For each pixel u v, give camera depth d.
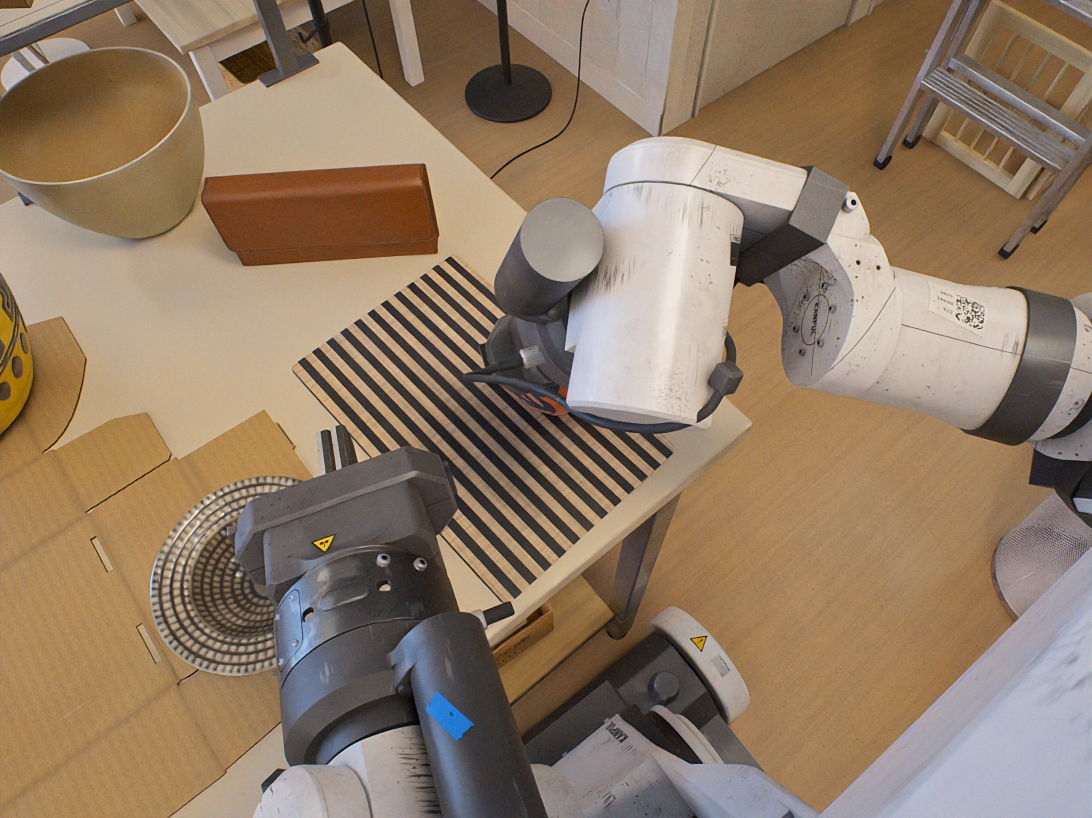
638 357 0.299
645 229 0.305
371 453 0.603
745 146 1.922
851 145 1.926
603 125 1.960
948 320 0.325
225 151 0.778
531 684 1.126
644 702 1.062
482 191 0.748
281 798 0.254
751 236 0.352
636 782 0.569
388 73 2.066
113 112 0.719
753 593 1.353
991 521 1.419
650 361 0.299
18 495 0.583
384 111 0.807
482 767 0.248
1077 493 0.349
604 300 0.311
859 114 1.985
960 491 1.450
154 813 0.474
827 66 2.084
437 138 0.786
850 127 1.960
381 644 0.303
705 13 1.701
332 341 0.656
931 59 1.602
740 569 1.375
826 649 1.303
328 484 0.400
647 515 0.594
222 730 0.499
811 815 0.412
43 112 0.681
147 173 0.617
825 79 2.056
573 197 1.832
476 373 0.410
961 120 1.977
